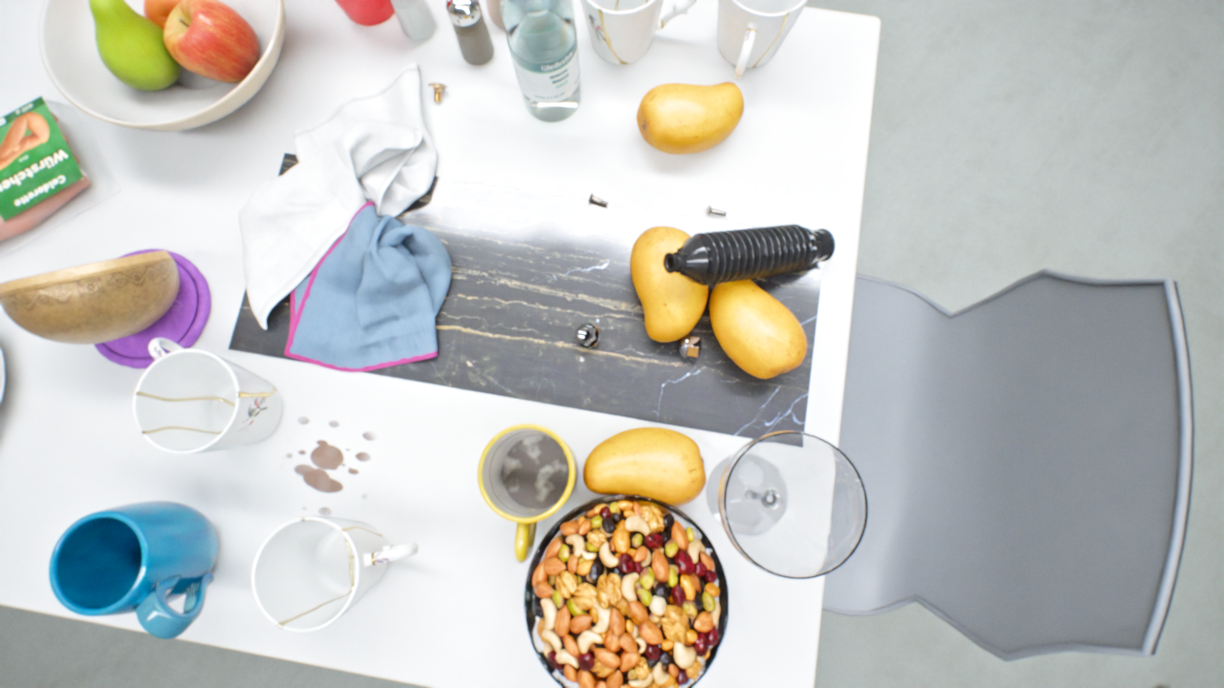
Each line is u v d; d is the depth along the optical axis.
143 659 1.296
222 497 0.631
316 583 0.597
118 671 1.292
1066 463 0.688
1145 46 1.530
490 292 0.666
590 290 0.665
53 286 0.536
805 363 0.648
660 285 0.608
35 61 0.727
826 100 0.704
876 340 0.937
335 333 0.658
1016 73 1.521
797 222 0.678
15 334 0.666
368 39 0.727
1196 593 1.293
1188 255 1.429
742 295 0.608
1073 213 1.452
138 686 1.286
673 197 0.685
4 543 0.625
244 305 0.667
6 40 0.733
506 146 0.699
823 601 0.856
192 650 1.298
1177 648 1.274
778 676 0.593
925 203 1.461
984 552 0.763
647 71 0.714
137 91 0.685
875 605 0.846
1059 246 1.437
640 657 0.507
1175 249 1.432
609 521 0.530
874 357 0.936
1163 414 0.597
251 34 0.669
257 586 0.526
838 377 0.645
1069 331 0.710
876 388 0.931
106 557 0.575
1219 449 1.347
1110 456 0.640
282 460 0.637
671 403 0.642
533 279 0.669
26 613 1.316
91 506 0.631
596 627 0.498
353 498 0.629
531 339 0.656
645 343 0.654
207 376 0.614
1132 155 1.477
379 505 0.627
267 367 0.655
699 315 0.622
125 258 0.567
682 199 0.684
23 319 0.546
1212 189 1.458
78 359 0.660
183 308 0.654
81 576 0.543
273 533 0.530
